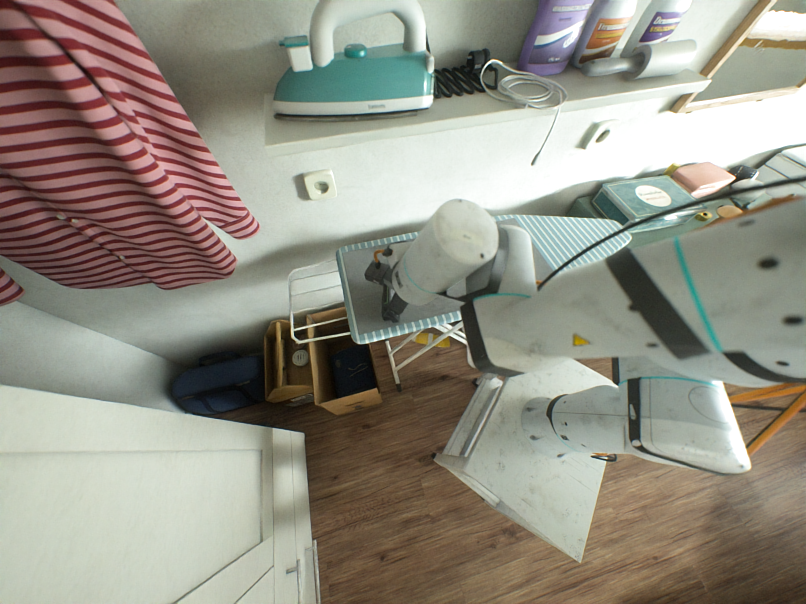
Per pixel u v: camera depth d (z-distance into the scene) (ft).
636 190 3.045
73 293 2.670
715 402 1.155
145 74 1.257
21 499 0.960
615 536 3.610
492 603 3.295
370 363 4.709
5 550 0.897
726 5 1.969
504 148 2.521
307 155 2.105
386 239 2.777
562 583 3.380
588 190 3.376
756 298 0.560
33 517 0.980
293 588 2.698
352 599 3.328
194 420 1.859
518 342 0.997
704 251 0.631
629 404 1.346
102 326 3.200
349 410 4.339
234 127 1.820
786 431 4.253
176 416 1.709
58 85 1.045
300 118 1.467
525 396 2.488
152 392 3.849
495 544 3.581
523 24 1.748
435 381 4.735
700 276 0.621
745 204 3.117
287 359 4.187
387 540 3.616
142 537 1.351
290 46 1.227
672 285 0.658
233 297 3.368
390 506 3.809
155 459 1.521
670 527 3.653
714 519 3.693
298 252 2.988
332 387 4.544
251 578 2.083
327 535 3.651
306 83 1.352
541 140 2.552
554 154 2.739
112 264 1.979
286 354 4.231
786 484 3.892
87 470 1.180
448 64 1.829
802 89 2.862
